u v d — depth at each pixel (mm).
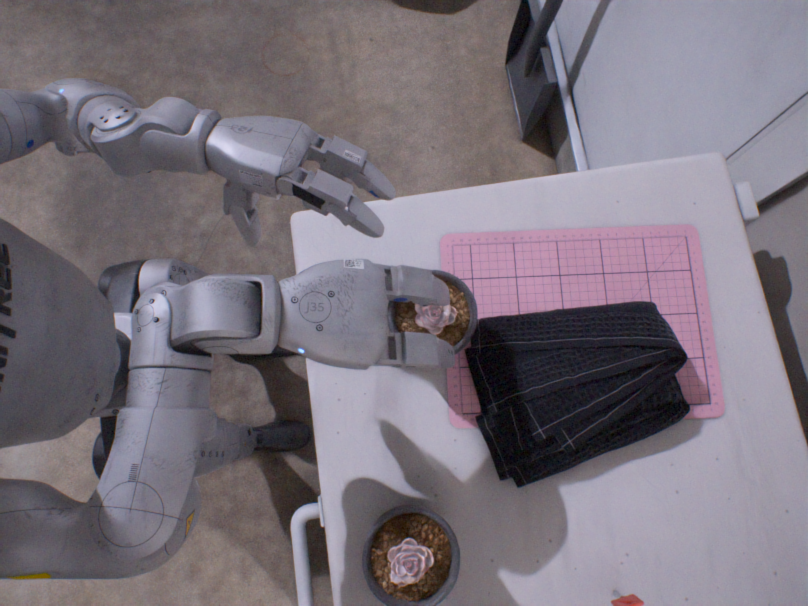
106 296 859
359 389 660
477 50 1727
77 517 412
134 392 432
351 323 456
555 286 681
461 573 619
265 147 516
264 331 435
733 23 825
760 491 636
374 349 459
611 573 618
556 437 608
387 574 556
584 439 610
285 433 1463
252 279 448
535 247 692
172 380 432
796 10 705
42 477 1474
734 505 633
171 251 1598
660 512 631
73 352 585
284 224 1614
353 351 454
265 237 1606
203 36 1739
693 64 938
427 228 700
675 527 628
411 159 1654
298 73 1712
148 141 523
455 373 660
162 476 412
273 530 1446
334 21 1748
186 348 452
